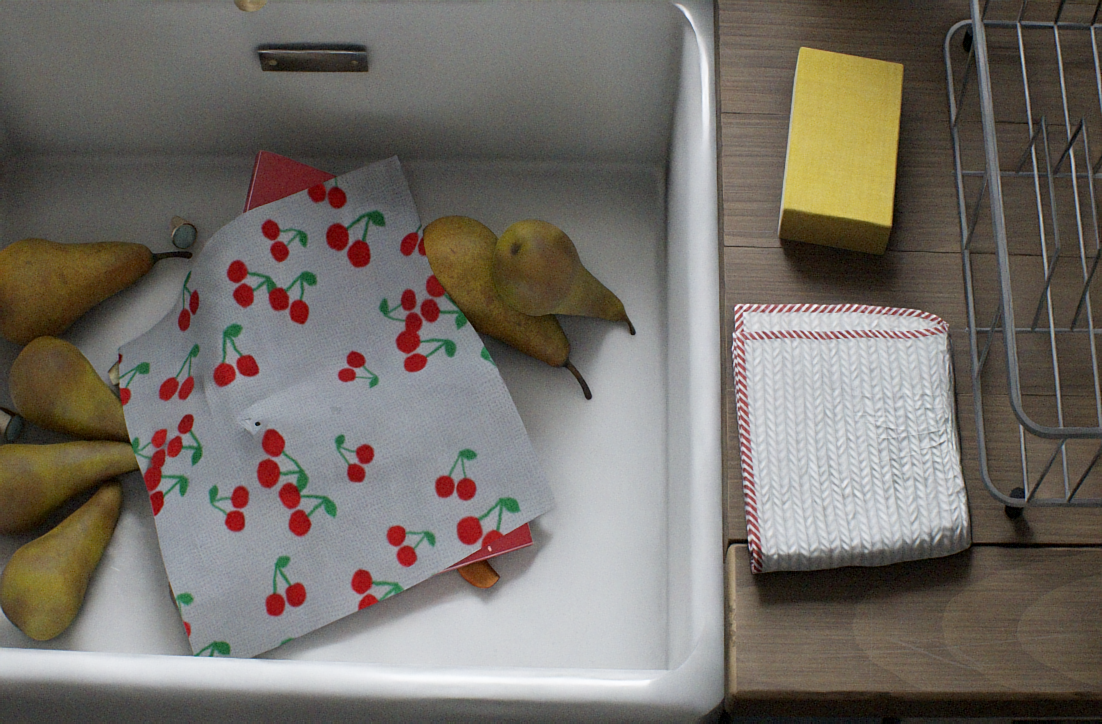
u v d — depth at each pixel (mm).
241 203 1618
